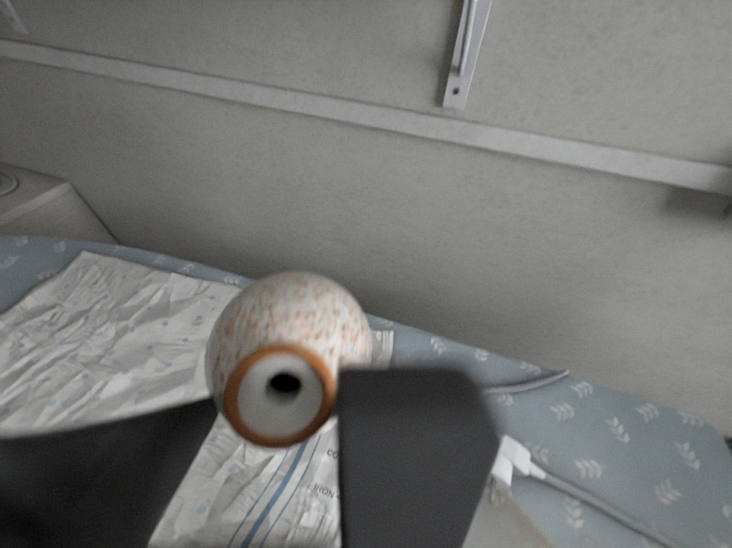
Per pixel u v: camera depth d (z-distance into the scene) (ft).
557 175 1.039
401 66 0.950
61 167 1.974
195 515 0.811
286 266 1.984
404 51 0.919
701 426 1.047
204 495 0.840
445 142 1.078
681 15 0.699
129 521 0.299
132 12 1.094
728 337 1.299
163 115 1.393
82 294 1.269
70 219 2.124
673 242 1.080
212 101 1.257
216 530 0.792
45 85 1.490
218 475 0.873
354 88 1.042
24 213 1.872
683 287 1.196
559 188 1.069
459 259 1.461
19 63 1.439
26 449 0.210
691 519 0.869
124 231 2.345
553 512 0.862
